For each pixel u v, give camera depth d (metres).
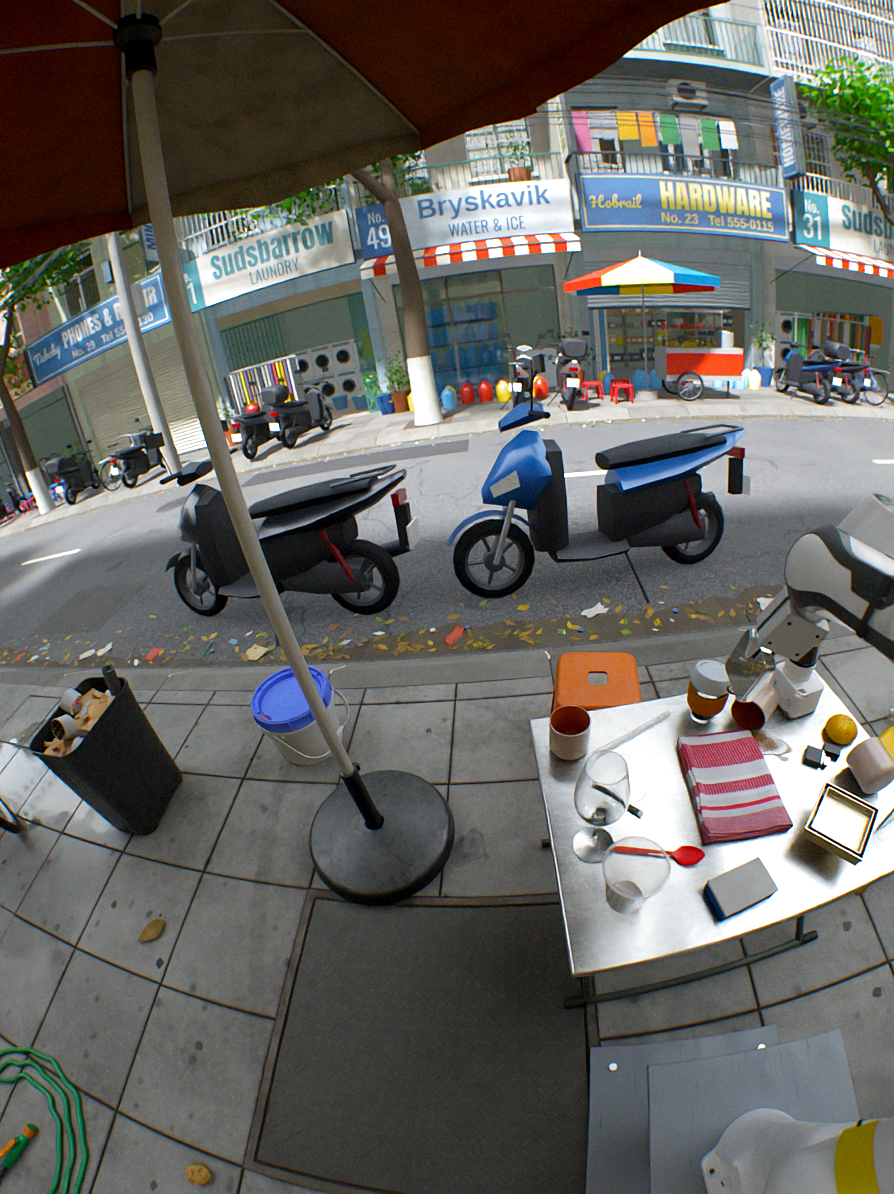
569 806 0.731
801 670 0.752
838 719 0.703
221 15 0.440
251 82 0.660
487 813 1.304
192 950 0.940
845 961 0.651
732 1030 0.623
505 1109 0.583
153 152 0.408
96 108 0.538
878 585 0.293
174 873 1.164
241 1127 0.529
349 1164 0.479
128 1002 0.767
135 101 0.353
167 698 1.975
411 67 0.712
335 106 0.843
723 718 0.824
